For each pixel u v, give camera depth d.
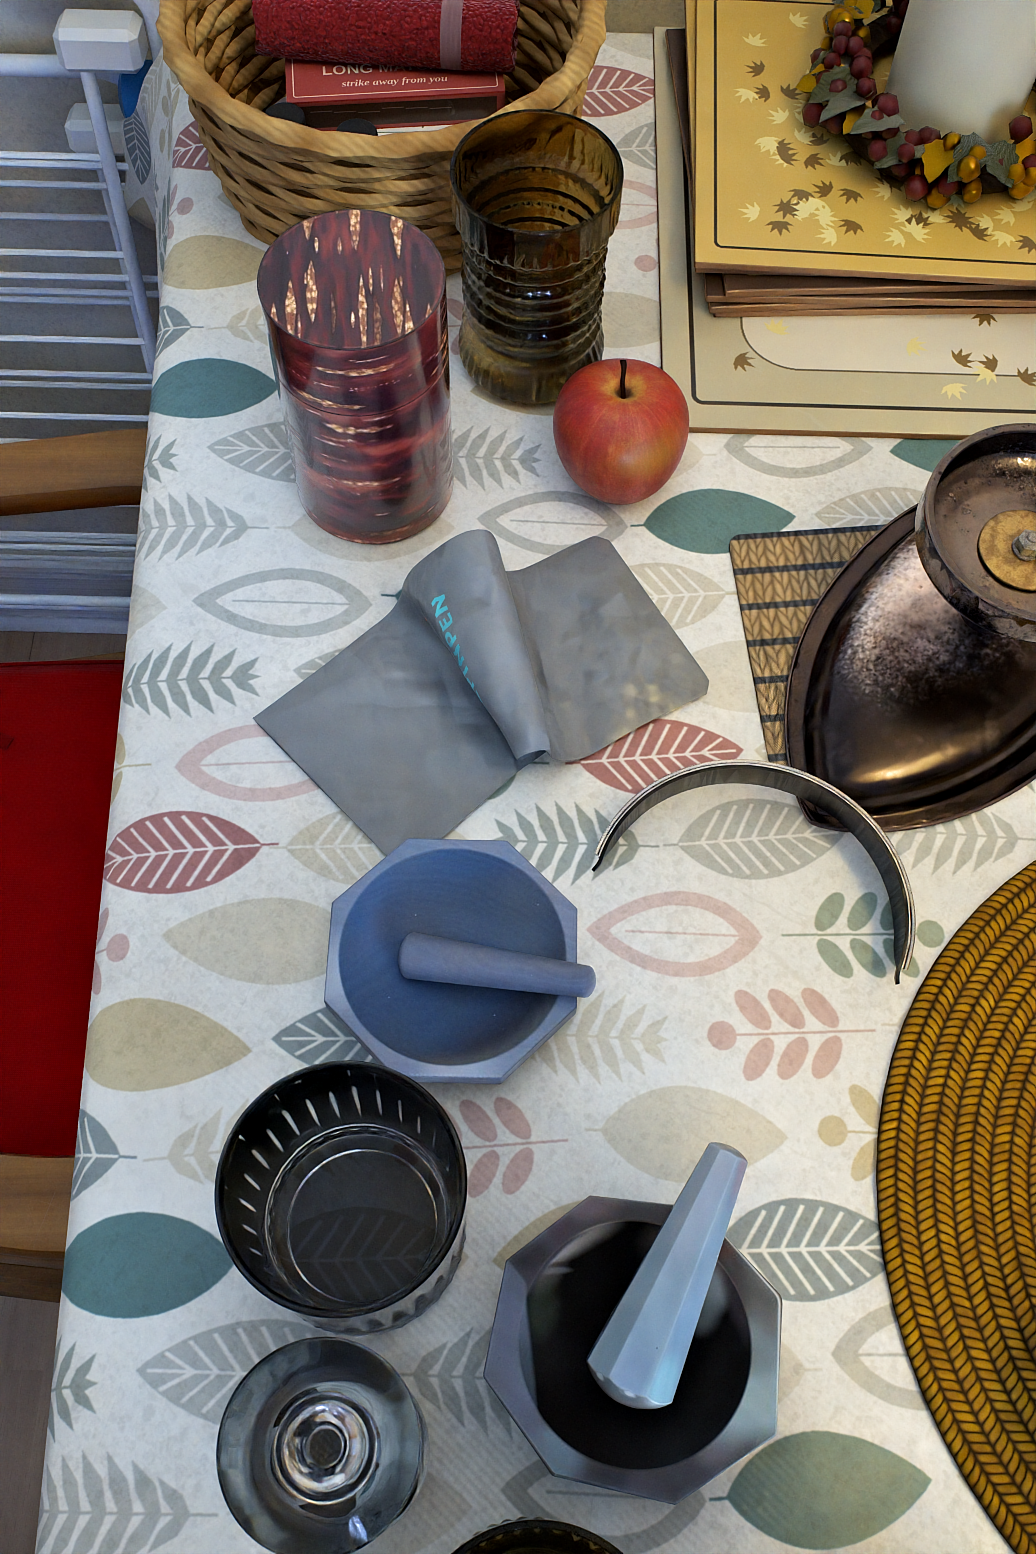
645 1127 0.590
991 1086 0.594
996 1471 0.532
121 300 1.129
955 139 0.738
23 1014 0.909
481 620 0.623
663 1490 0.495
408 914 0.605
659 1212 0.534
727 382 0.751
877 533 0.707
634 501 0.702
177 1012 0.604
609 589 0.690
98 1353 0.548
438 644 0.680
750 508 0.723
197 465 0.726
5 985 0.917
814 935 0.626
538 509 0.720
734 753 0.664
